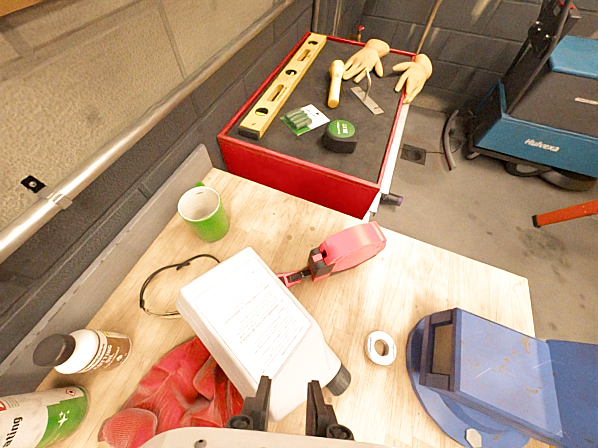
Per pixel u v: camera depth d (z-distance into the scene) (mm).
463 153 1920
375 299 430
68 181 297
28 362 328
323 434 105
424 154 1907
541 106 1357
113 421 301
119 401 347
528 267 1411
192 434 73
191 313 305
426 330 357
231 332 294
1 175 251
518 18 1561
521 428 273
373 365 376
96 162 318
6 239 257
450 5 1637
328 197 601
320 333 351
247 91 657
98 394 351
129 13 312
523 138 1514
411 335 392
